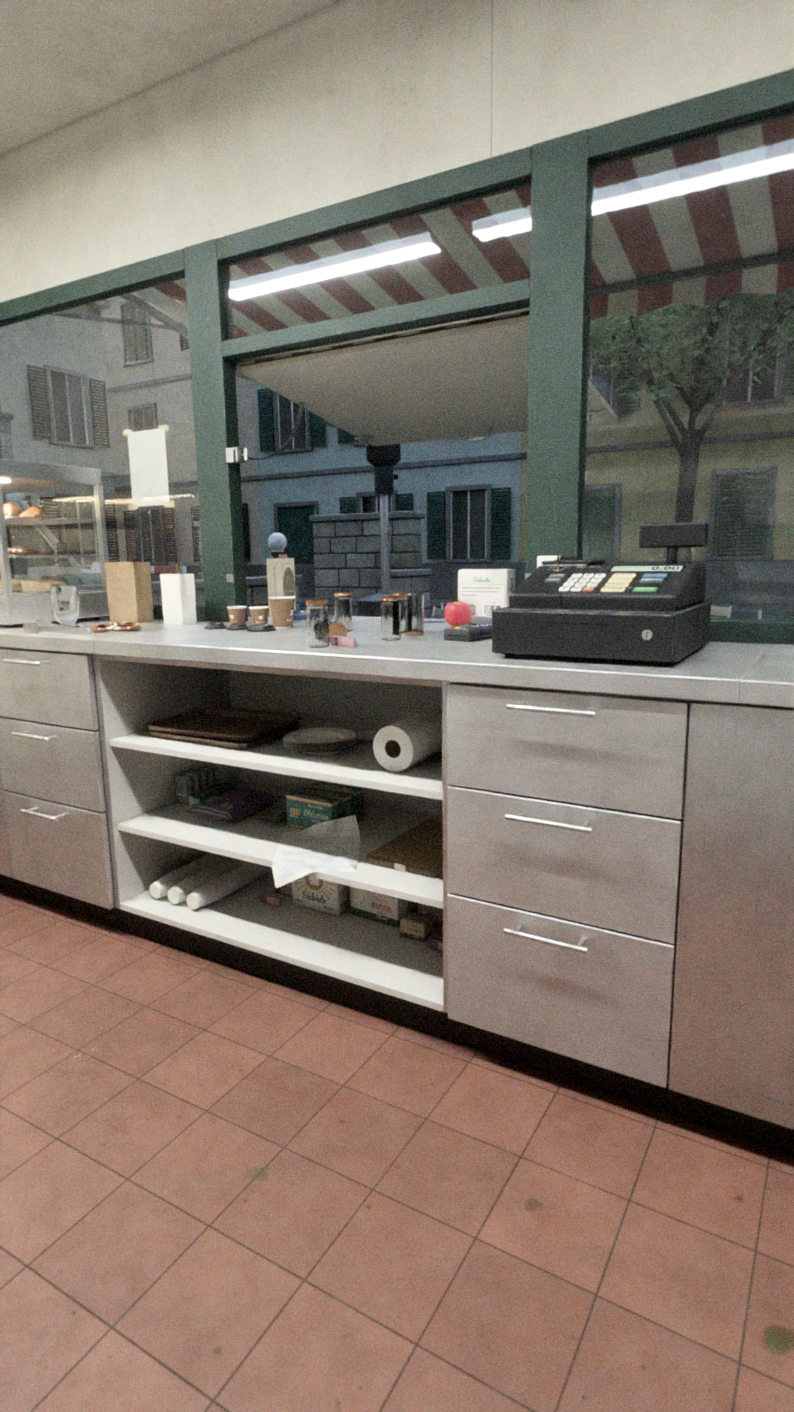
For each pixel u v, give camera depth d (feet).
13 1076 5.508
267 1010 6.263
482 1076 5.432
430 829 6.808
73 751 7.263
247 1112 5.115
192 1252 4.089
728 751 4.284
